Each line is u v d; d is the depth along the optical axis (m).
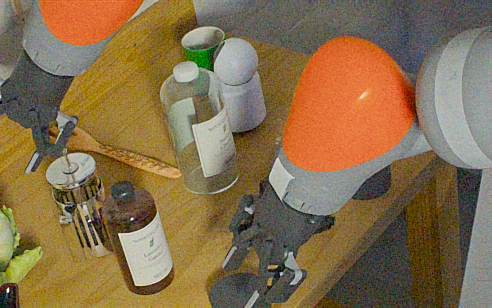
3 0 1.654
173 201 1.596
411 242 1.835
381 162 1.096
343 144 1.066
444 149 0.954
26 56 1.252
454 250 1.846
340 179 1.105
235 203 1.567
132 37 1.889
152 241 1.387
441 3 2.595
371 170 1.105
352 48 1.055
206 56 1.762
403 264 2.643
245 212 1.264
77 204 1.449
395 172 1.561
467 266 1.438
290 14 2.291
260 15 2.206
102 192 1.475
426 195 1.735
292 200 1.143
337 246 1.454
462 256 2.628
